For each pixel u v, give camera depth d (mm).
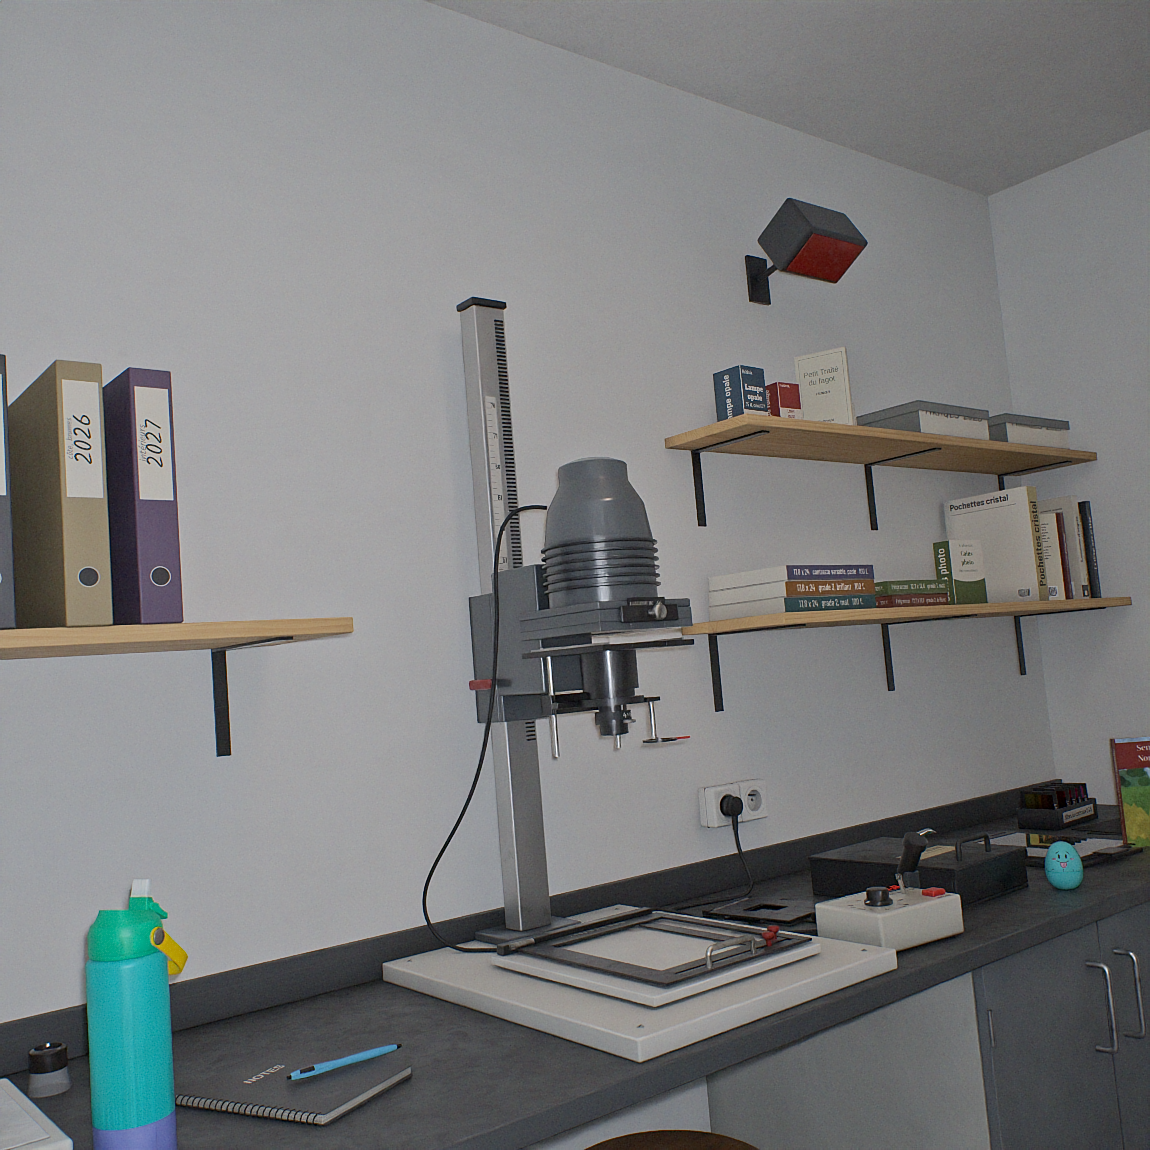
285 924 1636
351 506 1781
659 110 2319
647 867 2061
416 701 1810
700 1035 1299
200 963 1556
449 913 1801
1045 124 2664
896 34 2220
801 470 2458
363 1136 1102
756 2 2073
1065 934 1787
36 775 1458
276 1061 1314
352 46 1884
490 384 1844
